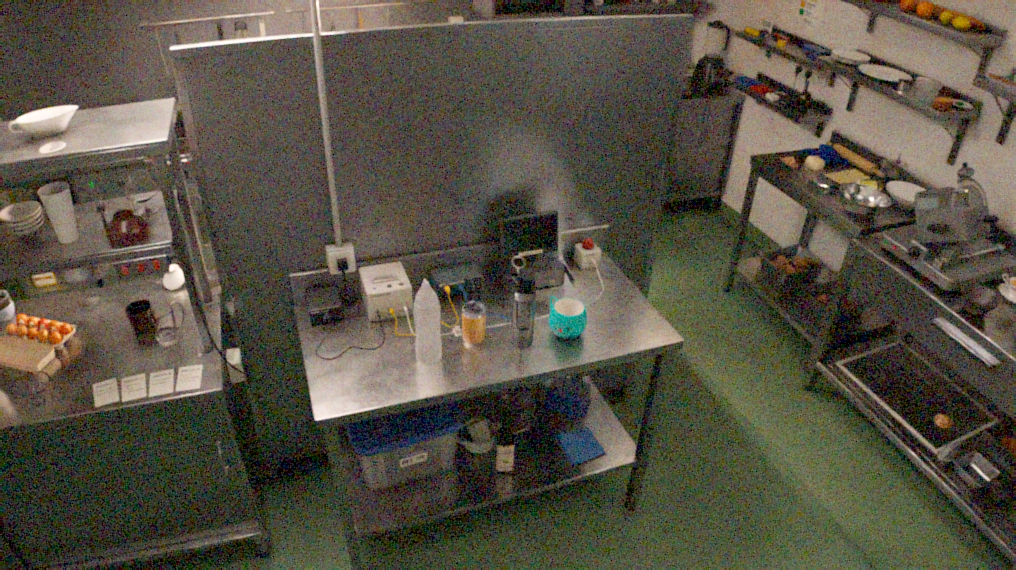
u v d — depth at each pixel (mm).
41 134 1707
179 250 1901
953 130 3032
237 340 2359
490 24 2068
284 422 2633
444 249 2444
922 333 2628
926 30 2799
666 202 4734
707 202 5091
